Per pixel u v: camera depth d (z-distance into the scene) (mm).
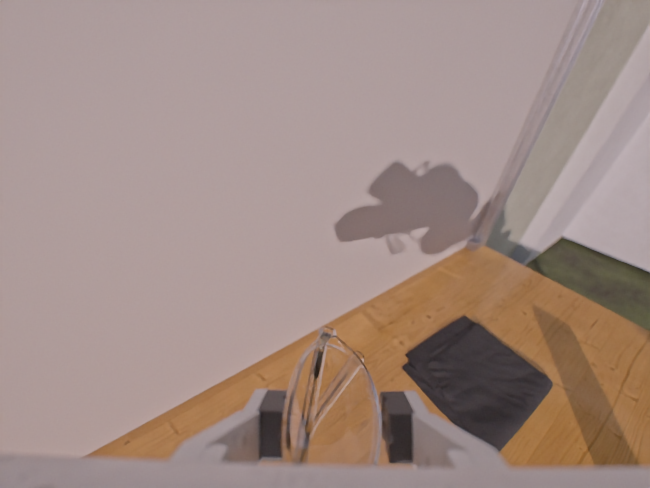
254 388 396
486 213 646
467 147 442
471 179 514
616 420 354
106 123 171
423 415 80
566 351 443
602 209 1973
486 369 410
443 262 650
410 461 81
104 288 228
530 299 545
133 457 324
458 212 563
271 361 433
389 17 241
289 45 208
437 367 414
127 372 292
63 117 158
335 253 392
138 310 258
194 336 321
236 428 74
